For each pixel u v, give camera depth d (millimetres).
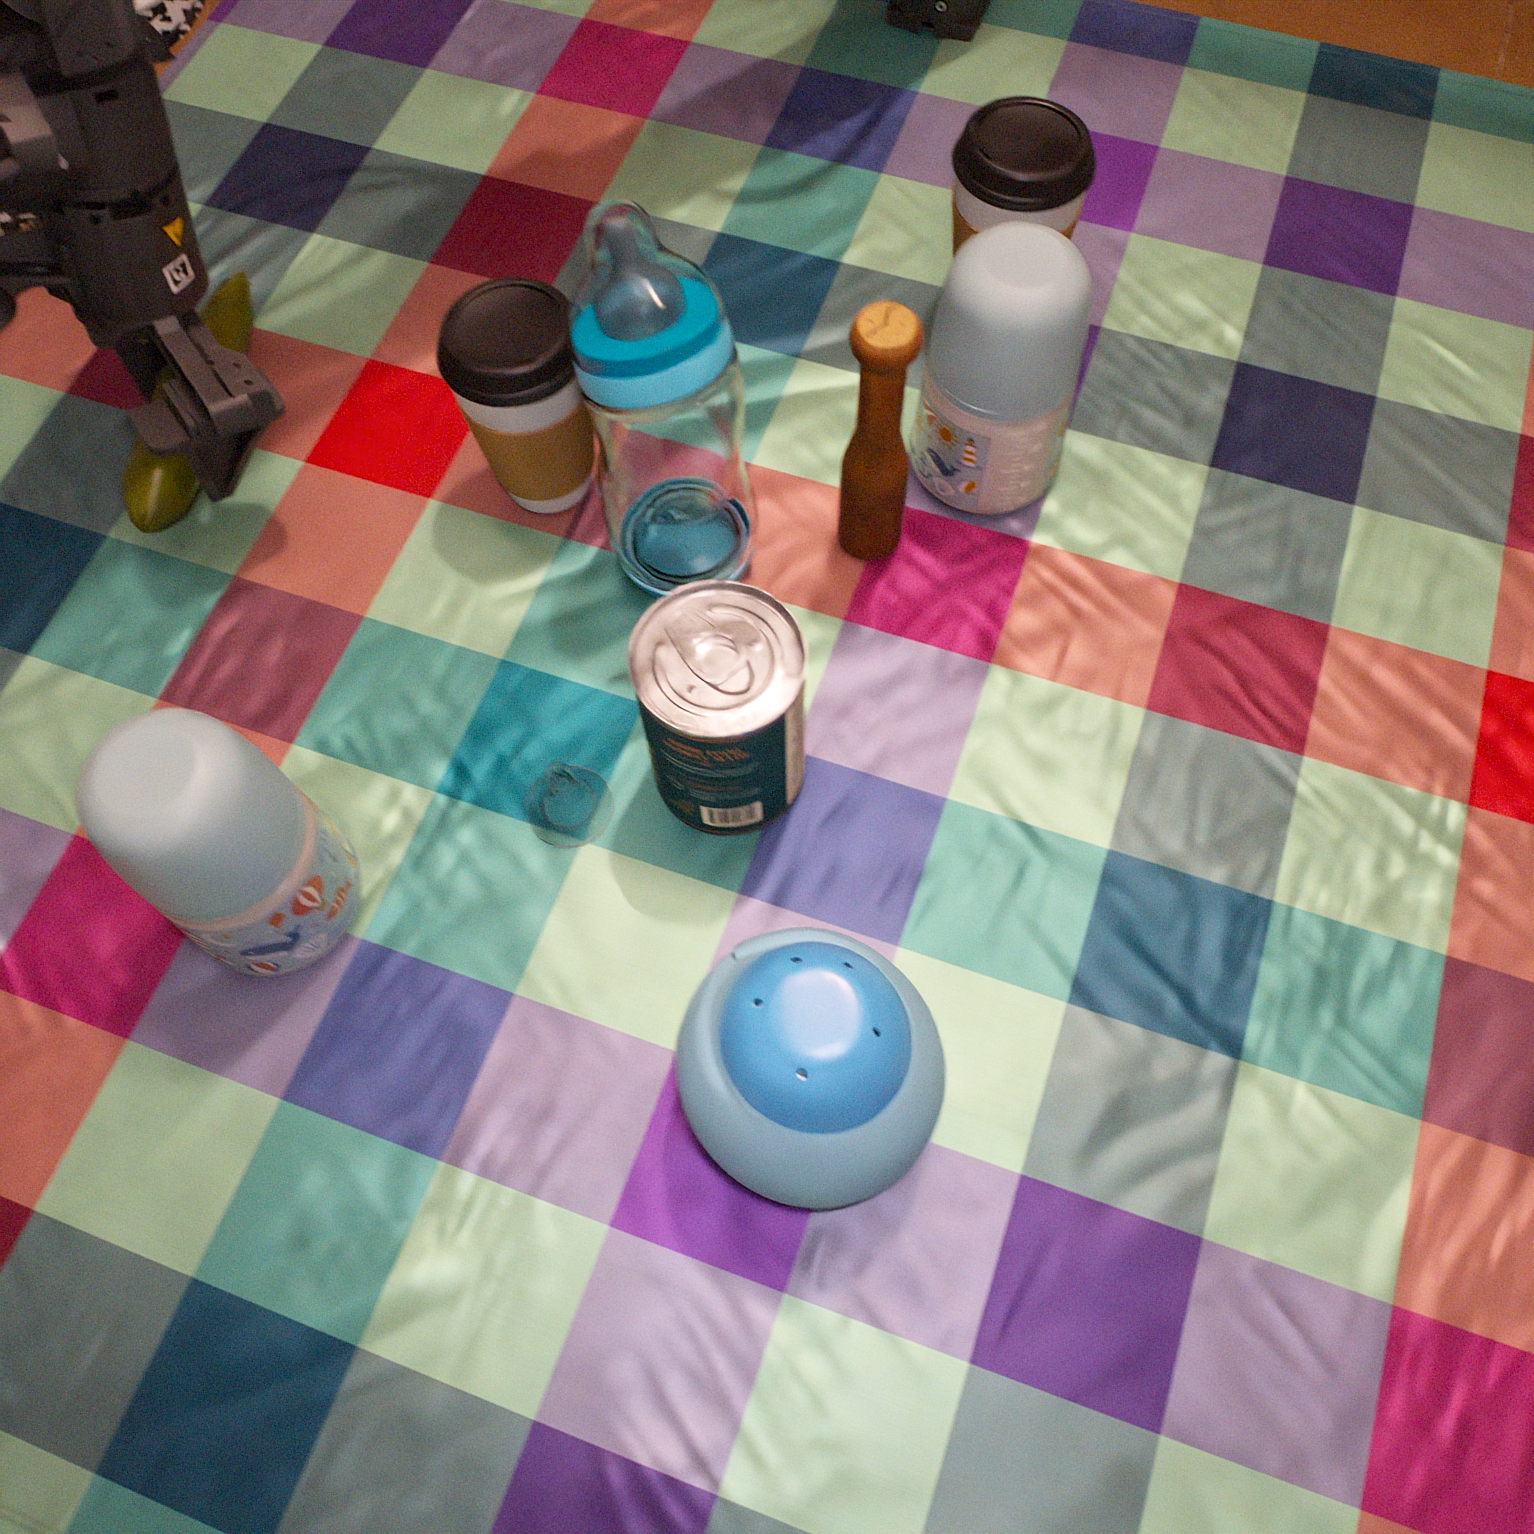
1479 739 576
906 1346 478
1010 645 601
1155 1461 460
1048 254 526
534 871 559
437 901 554
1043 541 625
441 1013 534
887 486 571
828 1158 425
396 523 637
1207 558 619
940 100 755
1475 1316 477
